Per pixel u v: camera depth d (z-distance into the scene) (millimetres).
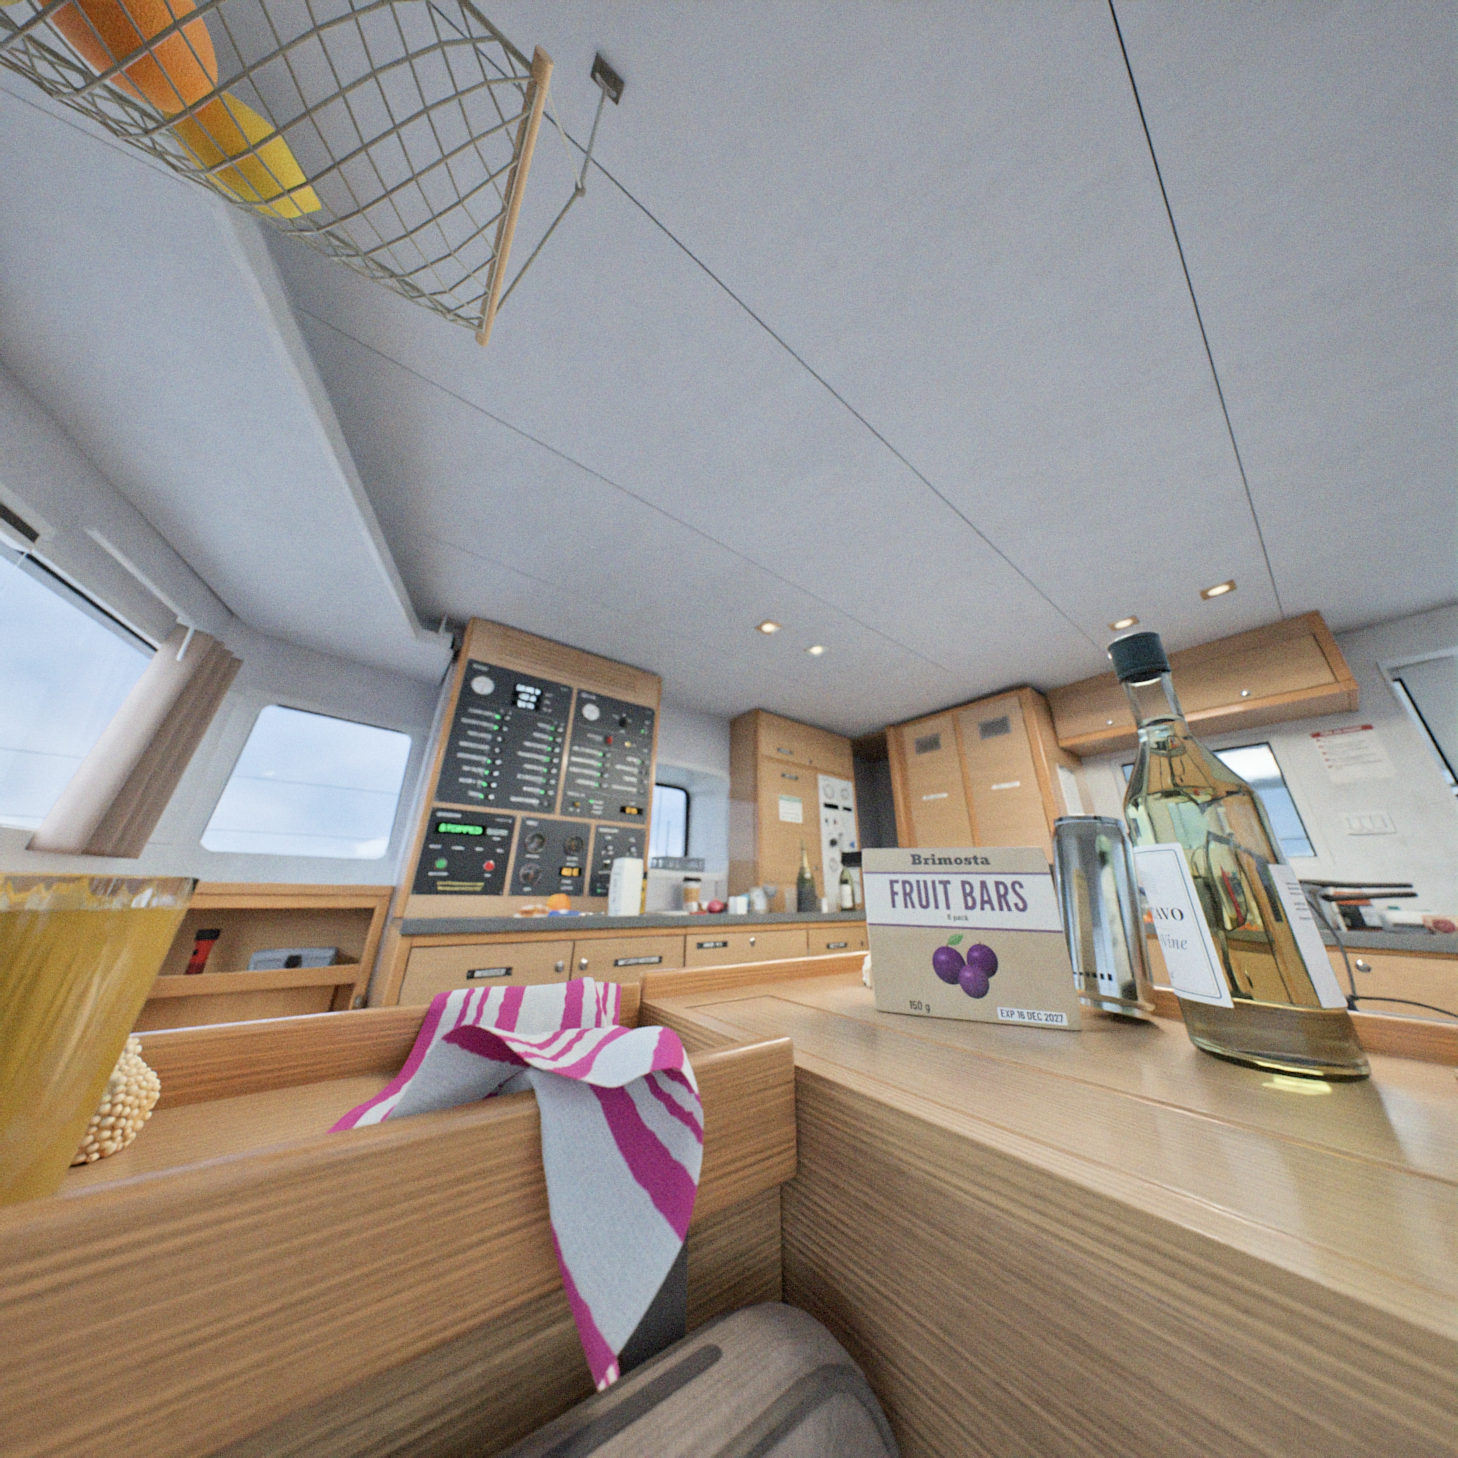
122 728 1128
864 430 1046
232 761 1505
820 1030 327
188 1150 200
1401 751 1649
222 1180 129
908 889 400
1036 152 655
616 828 1802
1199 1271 133
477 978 1158
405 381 951
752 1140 227
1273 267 771
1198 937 290
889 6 549
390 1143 151
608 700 1933
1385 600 1611
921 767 2534
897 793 2574
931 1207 190
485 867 1488
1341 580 1515
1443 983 1203
